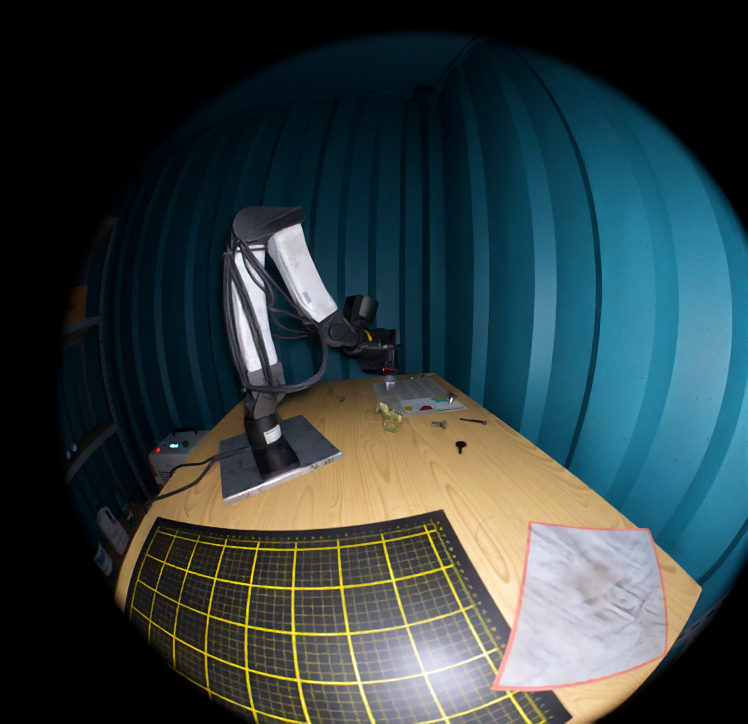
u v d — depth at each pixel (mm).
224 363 818
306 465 321
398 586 164
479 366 745
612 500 286
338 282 885
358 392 687
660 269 157
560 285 390
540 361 471
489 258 612
